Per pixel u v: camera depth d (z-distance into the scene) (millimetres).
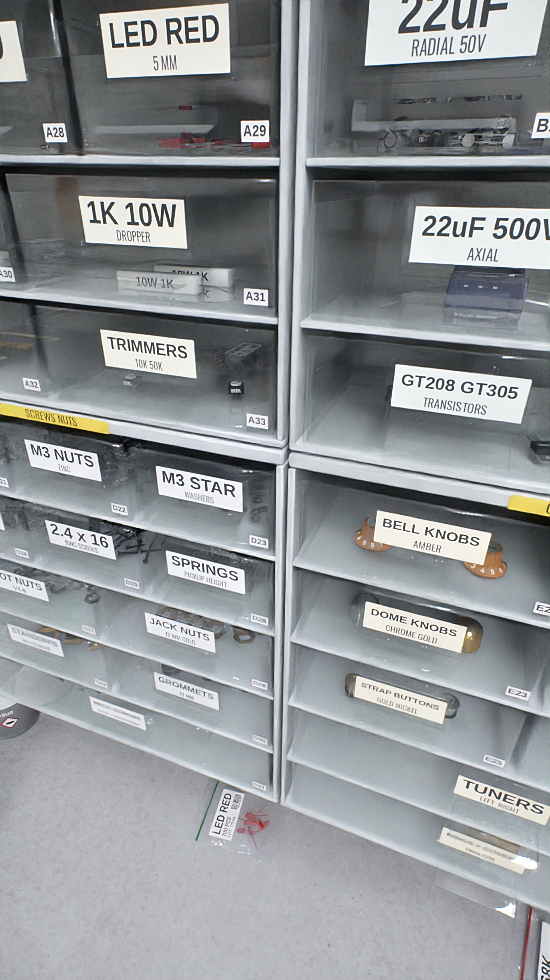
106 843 586
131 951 506
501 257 206
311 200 229
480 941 516
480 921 530
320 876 560
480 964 502
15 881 555
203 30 205
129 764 663
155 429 305
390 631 315
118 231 256
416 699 334
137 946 509
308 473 313
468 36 180
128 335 282
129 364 291
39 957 502
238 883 554
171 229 247
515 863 375
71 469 346
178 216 243
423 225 210
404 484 264
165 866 567
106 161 242
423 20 182
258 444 289
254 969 496
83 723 506
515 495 247
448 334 226
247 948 509
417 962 502
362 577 305
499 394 230
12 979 489
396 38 186
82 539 376
